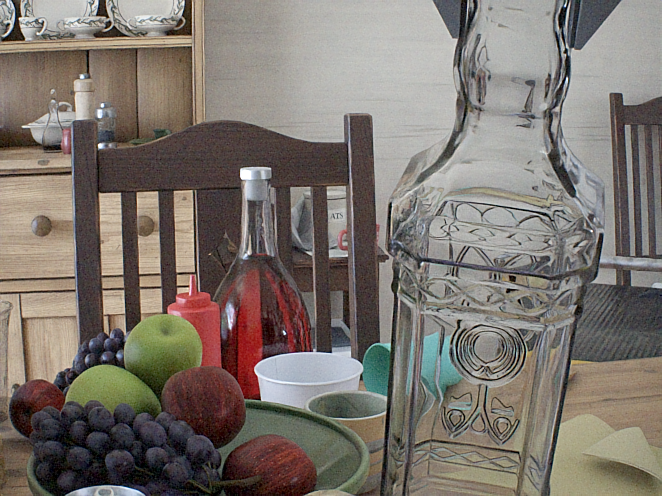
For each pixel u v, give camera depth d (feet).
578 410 3.936
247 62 9.549
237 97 9.586
